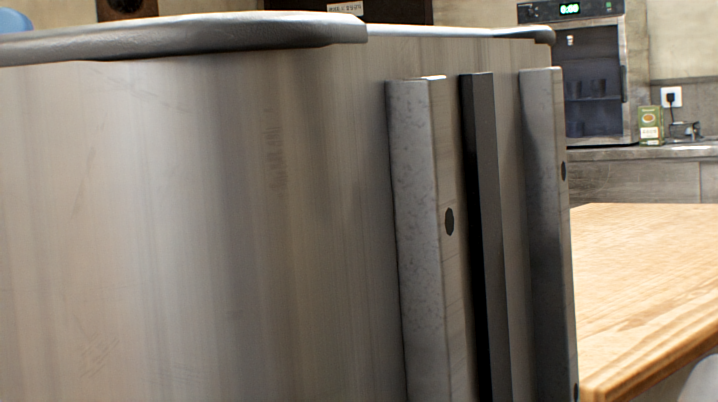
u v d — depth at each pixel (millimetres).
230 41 167
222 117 171
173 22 166
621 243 1799
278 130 176
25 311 182
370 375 196
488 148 253
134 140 170
